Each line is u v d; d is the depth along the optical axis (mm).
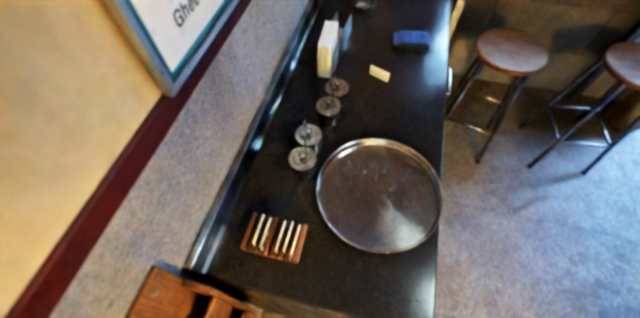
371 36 1140
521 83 1414
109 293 464
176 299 636
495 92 2191
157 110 480
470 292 1500
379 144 882
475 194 1775
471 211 1720
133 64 428
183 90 533
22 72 299
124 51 409
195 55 524
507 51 1416
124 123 434
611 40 1811
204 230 694
